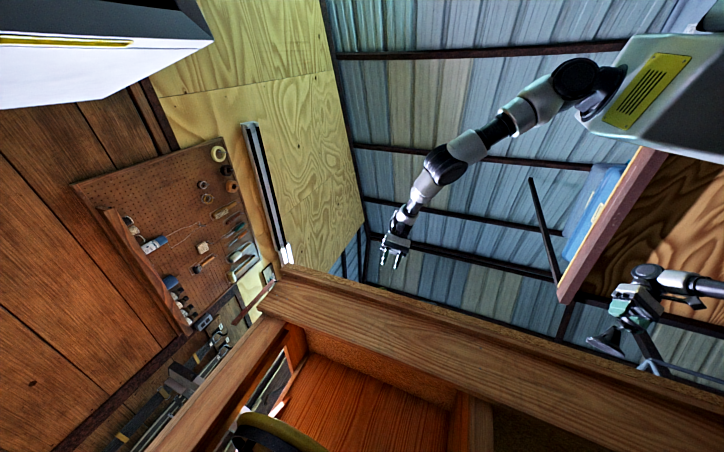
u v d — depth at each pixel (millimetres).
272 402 2945
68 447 1472
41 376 1317
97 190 1314
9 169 1101
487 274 5221
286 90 2422
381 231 5709
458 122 3235
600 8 2184
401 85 3135
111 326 1518
